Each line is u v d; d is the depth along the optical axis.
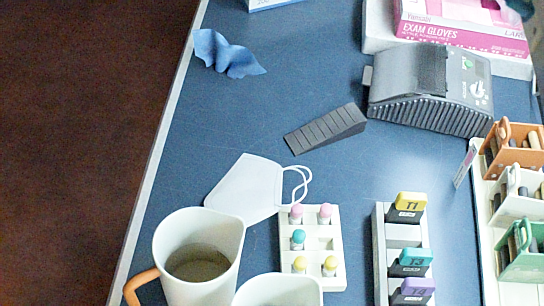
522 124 0.817
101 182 1.819
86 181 1.817
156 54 2.183
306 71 0.972
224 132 0.881
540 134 0.811
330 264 0.708
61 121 1.956
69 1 2.348
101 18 2.291
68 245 1.674
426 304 0.700
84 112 1.988
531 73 0.985
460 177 0.829
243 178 0.814
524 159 0.805
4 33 2.210
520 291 0.743
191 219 0.657
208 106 0.910
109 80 2.087
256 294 0.626
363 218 0.806
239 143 0.870
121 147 1.908
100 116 1.982
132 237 0.762
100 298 1.582
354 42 1.025
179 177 0.826
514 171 0.770
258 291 0.622
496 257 0.770
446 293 0.742
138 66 2.139
